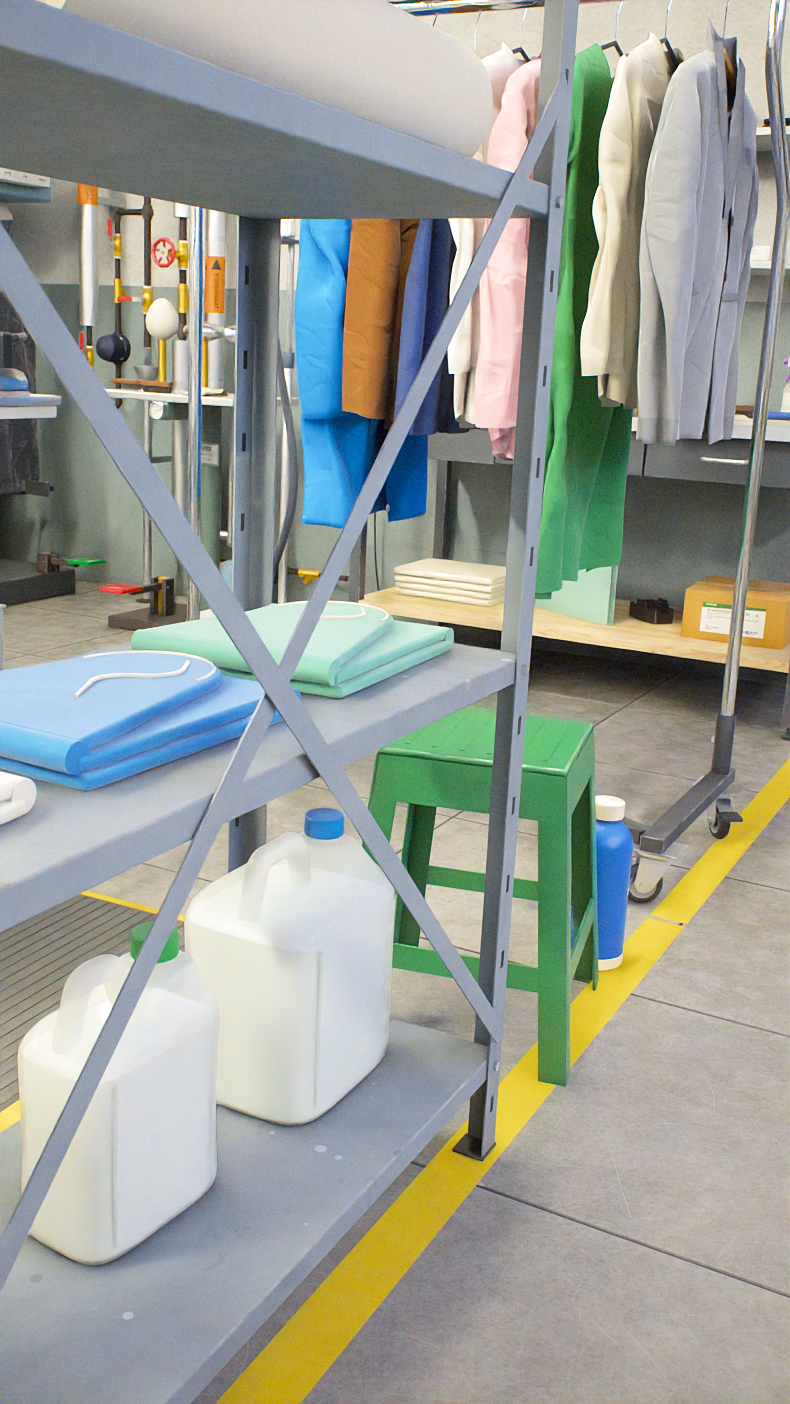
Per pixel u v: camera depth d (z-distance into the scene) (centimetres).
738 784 288.5
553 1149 171.5
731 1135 176.7
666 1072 191.6
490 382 244.2
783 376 413.6
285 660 106.9
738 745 361.3
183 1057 128.6
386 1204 158.7
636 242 237.4
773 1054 198.2
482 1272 147.8
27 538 573.1
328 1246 132.6
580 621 407.5
